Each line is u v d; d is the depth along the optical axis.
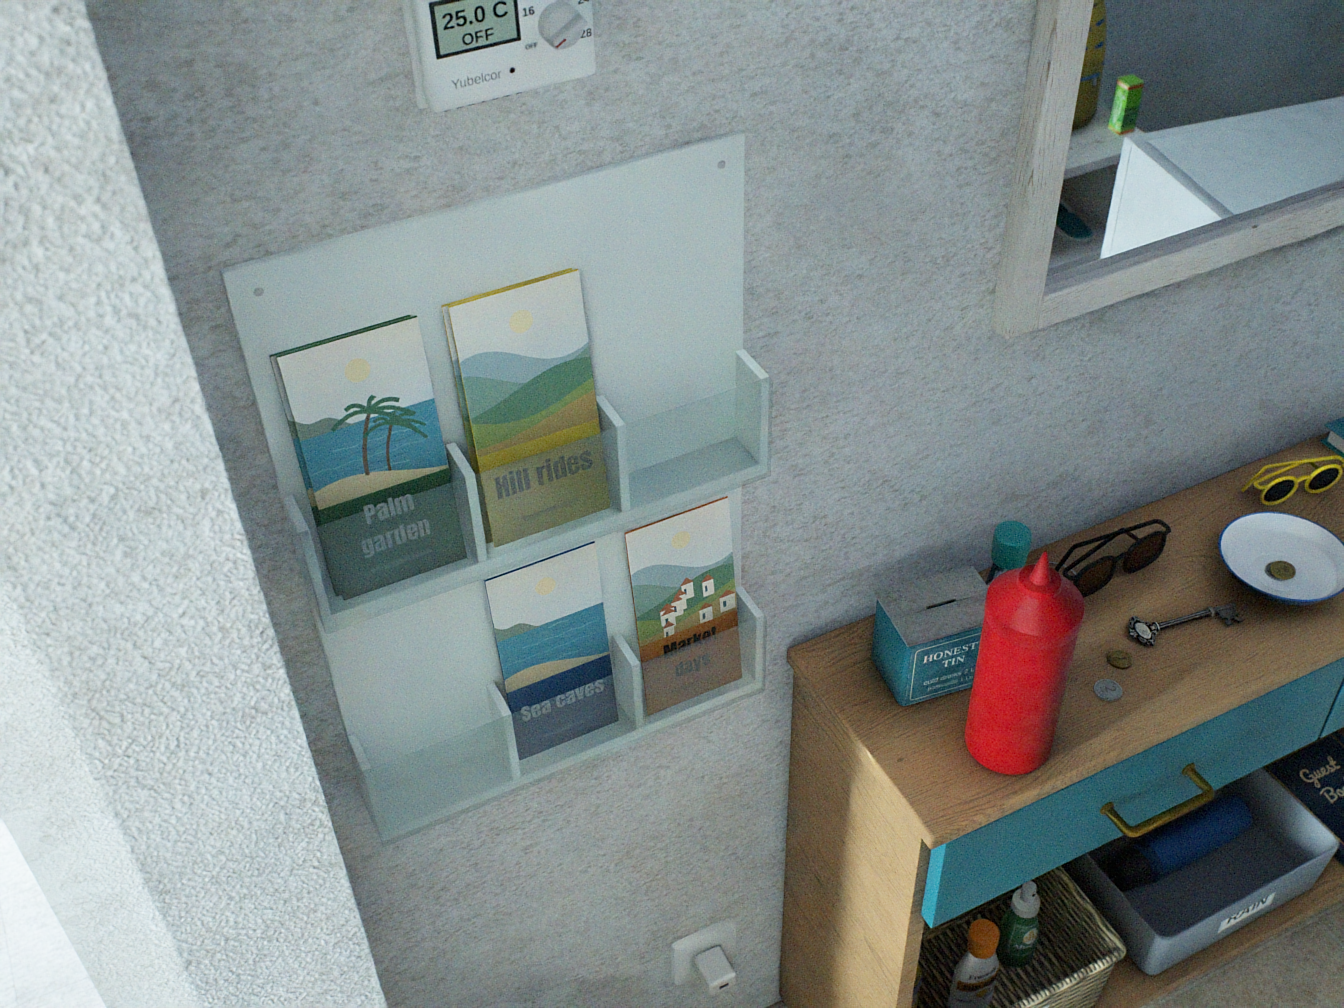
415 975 1.497
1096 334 1.378
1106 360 1.409
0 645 1.023
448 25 0.875
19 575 0.748
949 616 1.324
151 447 0.738
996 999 1.822
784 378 1.222
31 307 0.666
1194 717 1.345
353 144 0.920
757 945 1.793
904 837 1.331
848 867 1.487
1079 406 1.434
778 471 1.288
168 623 0.810
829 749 1.430
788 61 1.033
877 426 1.313
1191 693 1.364
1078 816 1.373
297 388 0.989
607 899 1.576
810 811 1.537
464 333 1.026
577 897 1.547
